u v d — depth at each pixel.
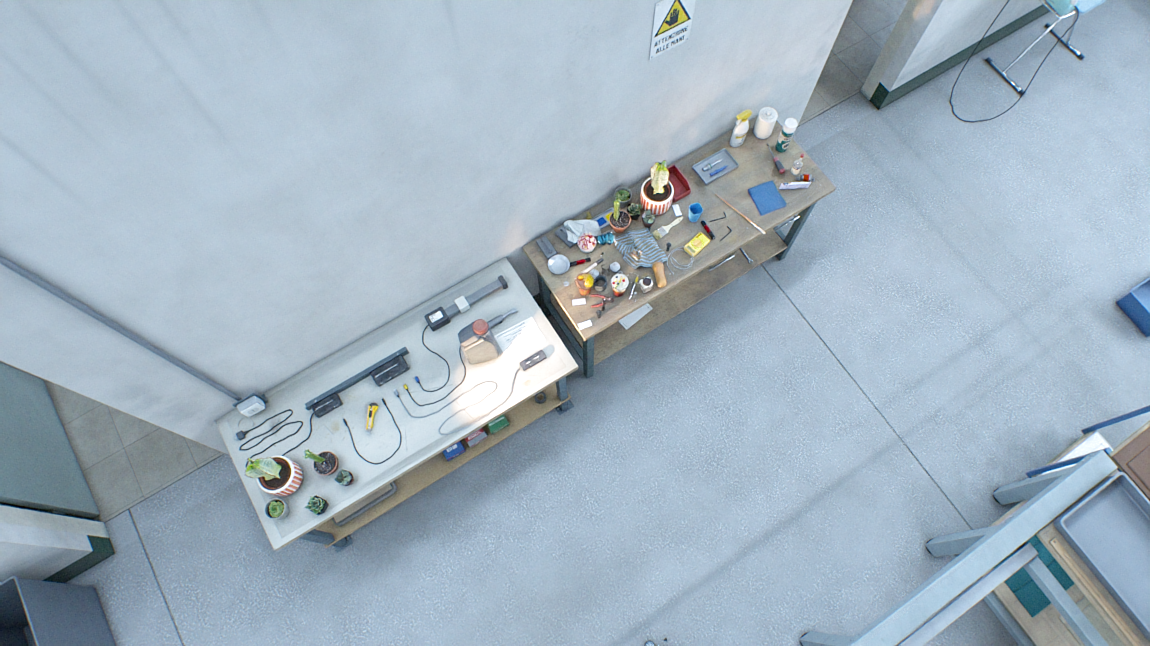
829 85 5.099
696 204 3.661
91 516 3.975
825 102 5.046
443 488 4.080
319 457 3.131
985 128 4.971
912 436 4.190
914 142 4.927
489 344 3.262
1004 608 3.654
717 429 4.205
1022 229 4.685
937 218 4.713
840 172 4.838
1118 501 3.188
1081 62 5.186
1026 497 3.791
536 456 4.147
